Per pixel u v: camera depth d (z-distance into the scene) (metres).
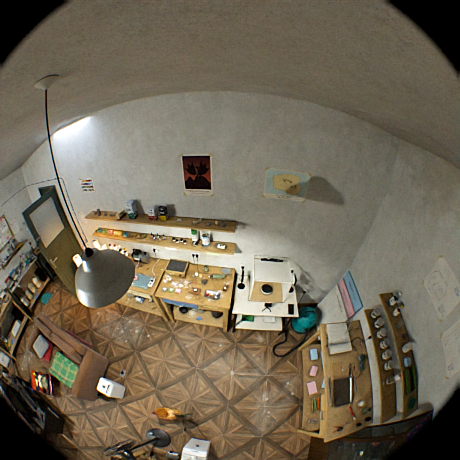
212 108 1.237
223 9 0.123
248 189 1.645
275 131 1.292
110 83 0.492
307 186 1.535
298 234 1.870
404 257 1.048
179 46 0.285
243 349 2.130
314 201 1.613
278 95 1.097
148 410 1.240
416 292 0.802
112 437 0.660
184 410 1.338
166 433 0.988
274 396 1.517
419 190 0.858
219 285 2.072
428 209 0.759
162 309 2.215
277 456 0.693
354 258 1.964
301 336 2.239
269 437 0.994
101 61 0.240
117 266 0.602
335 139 1.224
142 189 1.775
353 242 1.826
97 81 0.399
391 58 0.099
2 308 0.926
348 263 2.035
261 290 2.122
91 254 0.539
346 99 0.620
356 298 1.706
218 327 2.419
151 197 1.824
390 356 0.765
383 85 0.245
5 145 0.425
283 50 0.285
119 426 0.879
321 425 0.710
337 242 1.860
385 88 0.255
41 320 1.280
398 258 1.133
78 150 1.517
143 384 1.554
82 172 1.701
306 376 1.581
